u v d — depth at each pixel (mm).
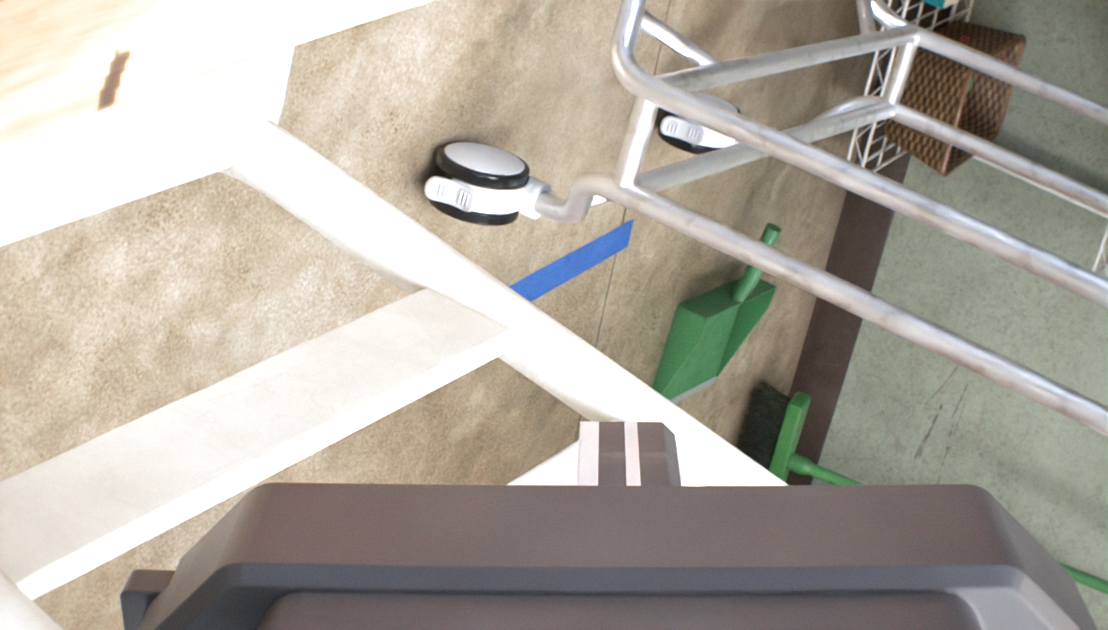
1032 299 3025
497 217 1916
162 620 198
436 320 835
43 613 593
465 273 859
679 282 2693
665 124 2313
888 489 211
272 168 898
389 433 2140
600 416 826
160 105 842
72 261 1514
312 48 1671
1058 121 2874
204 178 1622
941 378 3195
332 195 885
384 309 834
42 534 630
